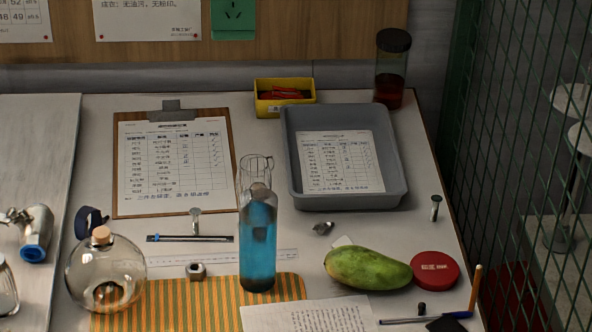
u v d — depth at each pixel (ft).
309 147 6.382
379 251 5.681
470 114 7.293
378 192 5.853
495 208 7.873
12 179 5.791
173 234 5.736
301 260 5.604
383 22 6.713
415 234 5.802
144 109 6.675
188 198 5.967
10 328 4.910
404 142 6.484
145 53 6.717
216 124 6.551
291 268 5.552
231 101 6.779
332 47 6.801
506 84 7.155
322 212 5.925
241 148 6.380
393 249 5.698
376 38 6.470
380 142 6.453
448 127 7.185
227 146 6.372
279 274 5.499
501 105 7.265
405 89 6.959
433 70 7.034
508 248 8.150
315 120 6.561
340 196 5.815
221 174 6.152
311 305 5.329
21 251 5.195
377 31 6.752
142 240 5.688
